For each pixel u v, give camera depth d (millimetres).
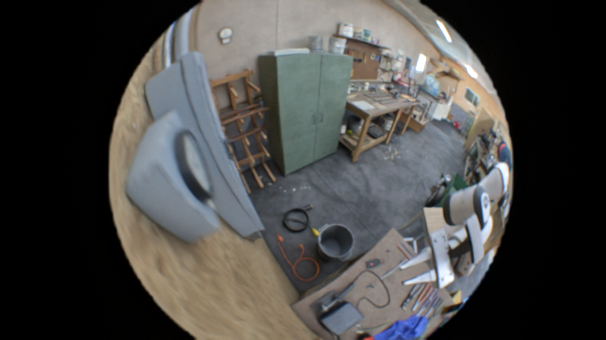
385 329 313
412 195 1874
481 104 2394
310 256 1360
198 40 634
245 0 529
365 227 1585
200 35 604
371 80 2292
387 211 1712
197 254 142
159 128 95
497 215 578
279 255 1347
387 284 482
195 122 184
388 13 1186
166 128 93
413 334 206
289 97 1224
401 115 3263
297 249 1403
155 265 50
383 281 495
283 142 1553
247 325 112
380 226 1582
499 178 153
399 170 2189
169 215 93
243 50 1004
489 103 1830
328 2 887
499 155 741
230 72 1098
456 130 3907
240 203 378
